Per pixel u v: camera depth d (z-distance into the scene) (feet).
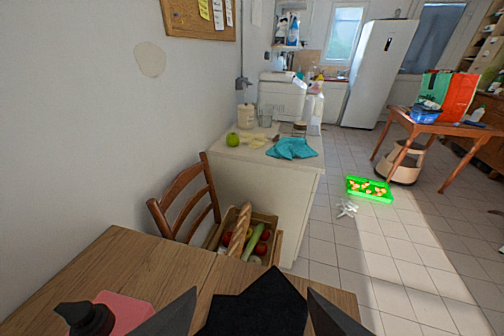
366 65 10.196
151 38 1.752
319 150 3.267
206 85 2.846
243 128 3.956
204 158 2.794
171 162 2.335
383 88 10.534
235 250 2.472
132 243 1.509
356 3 10.664
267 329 1.055
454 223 5.704
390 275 4.322
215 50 2.940
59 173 1.241
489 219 5.895
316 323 0.296
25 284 1.177
